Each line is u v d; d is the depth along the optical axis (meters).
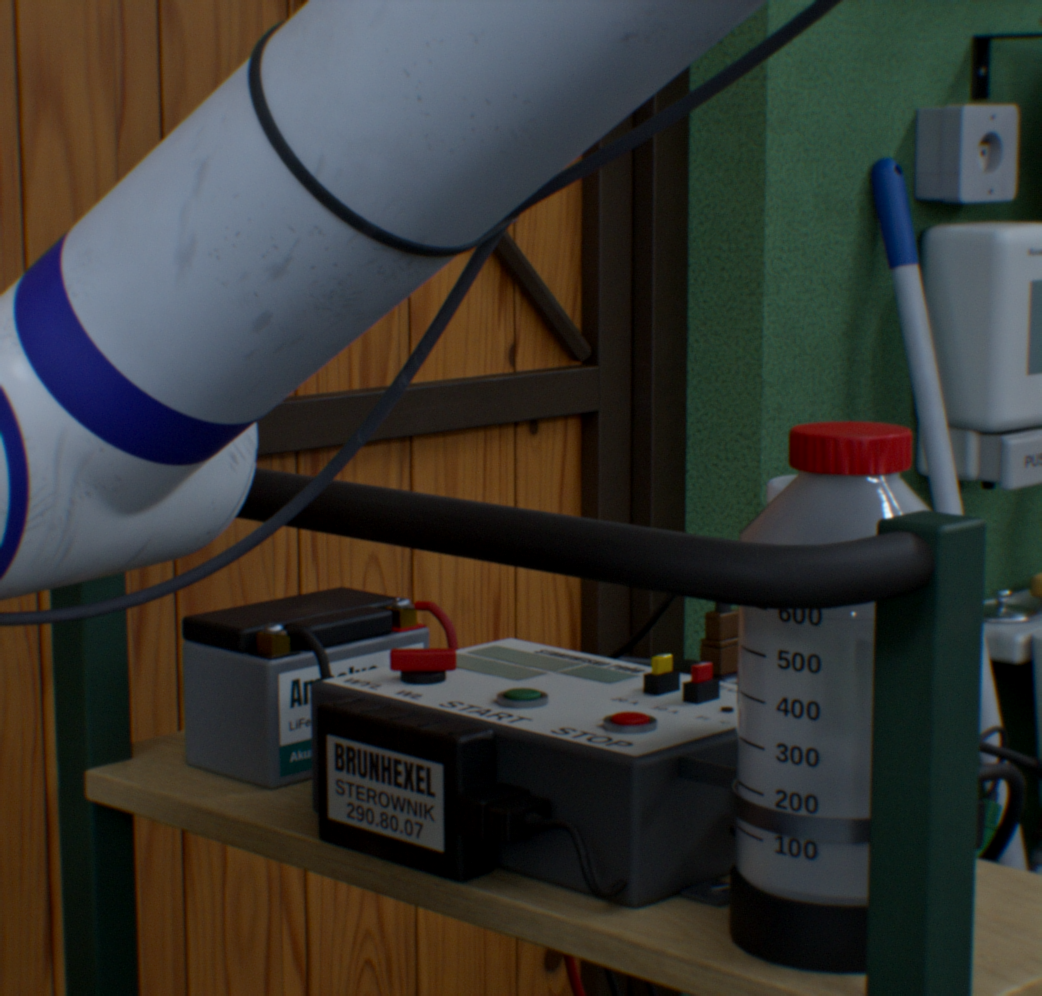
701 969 0.954
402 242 0.671
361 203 0.662
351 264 0.678
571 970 1.362
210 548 1.717
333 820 1.097
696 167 1.978
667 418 2.002
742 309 1.964
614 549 0.861
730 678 1.154
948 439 2.027
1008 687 2.294
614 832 1.012
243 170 0.671
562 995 2.061
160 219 0.691
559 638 2.001
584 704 1.094
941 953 0.879
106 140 1.608
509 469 1.932
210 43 1.661
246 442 0.811
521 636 1.967
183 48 1.645
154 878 1.717
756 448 1.973
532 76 0.629
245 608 1.245
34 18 1.556
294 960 1.827
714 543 0.836
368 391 1.783
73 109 1.586
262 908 1.797
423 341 0.746
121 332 0.706
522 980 2.021
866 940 0.933
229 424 0.736
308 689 1.203
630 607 2.034
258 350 0.703
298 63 0.658
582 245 1.959
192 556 1.706
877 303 2.062
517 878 1.056
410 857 1.063
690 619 2.048
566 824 1.007
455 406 1.848
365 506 0.952
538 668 1.166
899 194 2.018
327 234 0.670
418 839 1.057
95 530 0.759
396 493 0.948
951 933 0.882
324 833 1.102
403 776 1.058
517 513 0.901
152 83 1.630
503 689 1.123
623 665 1.172
